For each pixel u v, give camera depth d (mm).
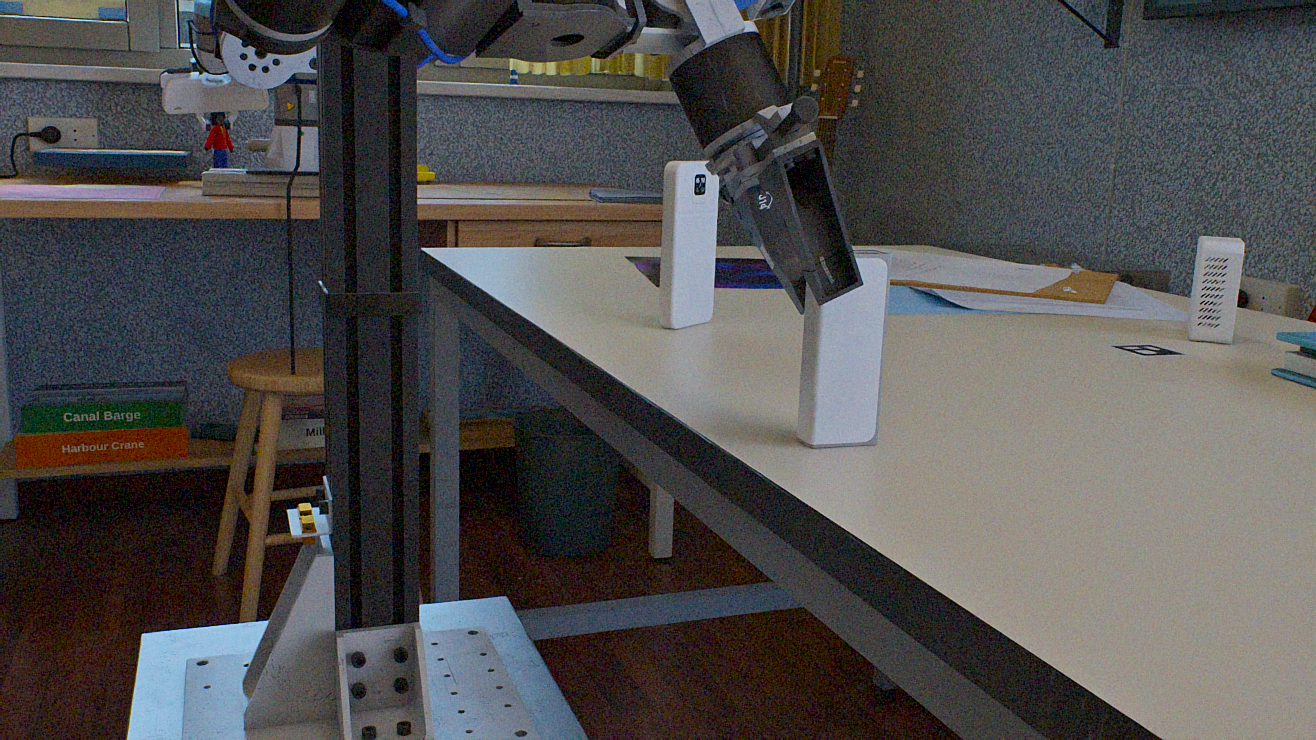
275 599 2251
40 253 2601
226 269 2738
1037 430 731
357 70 780
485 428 2783
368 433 831
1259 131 2003
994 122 2678
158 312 2708
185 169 2666
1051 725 412
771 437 693
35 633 2073
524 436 2475
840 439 676
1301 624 453
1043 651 421
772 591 1818
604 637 2138
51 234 2599
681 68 647
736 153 630
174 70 2334
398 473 853
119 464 2443
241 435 2274
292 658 846
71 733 1752
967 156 2778
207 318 2746
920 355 956
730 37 639
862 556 527
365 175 795
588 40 625
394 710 868
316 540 890
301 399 2722
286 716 853
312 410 2627
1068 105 2445
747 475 637
